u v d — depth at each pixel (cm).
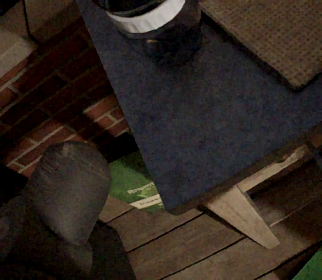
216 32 36.5
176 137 33.7
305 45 30.5
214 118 32.9
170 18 29.7
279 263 103.4
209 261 112.9
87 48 81.6
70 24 73.9
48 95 88.9
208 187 30.6
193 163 32.0
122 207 133.6
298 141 29.9
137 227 128.1
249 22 34.0
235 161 30.5
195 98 34.5
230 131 31.7
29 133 97.8
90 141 112.7
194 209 122.1
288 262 102.3
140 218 129.0
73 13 69.0
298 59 30.2
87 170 7.6
